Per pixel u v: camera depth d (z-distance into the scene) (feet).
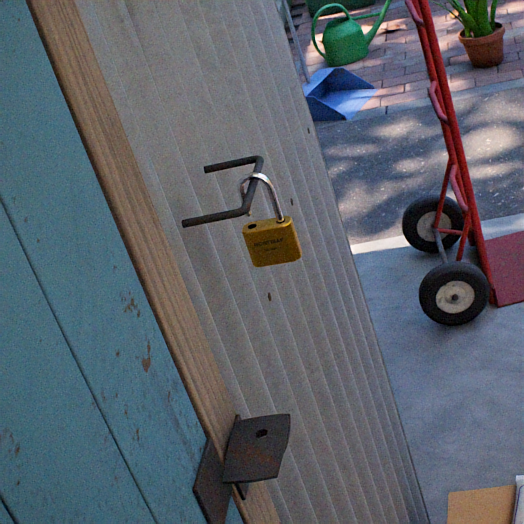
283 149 4.740
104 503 2.124
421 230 10.614
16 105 2.074
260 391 3.620
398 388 9.010
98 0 2.896
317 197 5.166
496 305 9.624
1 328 1.863
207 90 3.627
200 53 3.750
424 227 10.607
